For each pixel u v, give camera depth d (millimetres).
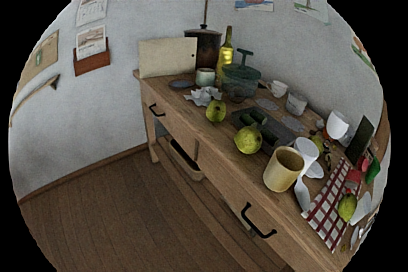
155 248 877
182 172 1105
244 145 375
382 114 245
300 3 398
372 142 310
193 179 1049
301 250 277
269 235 346
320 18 365
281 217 290
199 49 791
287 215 282
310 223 257
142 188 1227
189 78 796
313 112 671
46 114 725
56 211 863
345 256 143
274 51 739
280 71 771
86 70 758
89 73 827
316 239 226
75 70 701
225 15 872
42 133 759
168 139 1345
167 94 639
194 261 834
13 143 456
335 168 387
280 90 674
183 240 946
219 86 740
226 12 849
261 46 793
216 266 810
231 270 784
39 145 772
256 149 373
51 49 468
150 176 1324
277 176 299
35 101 588
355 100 429
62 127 888
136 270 724
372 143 309
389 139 189
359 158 369
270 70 825
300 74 671
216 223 844
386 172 221
